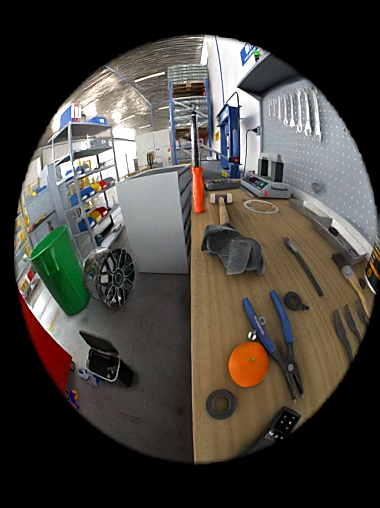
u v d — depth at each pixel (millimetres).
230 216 518
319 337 147
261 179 736
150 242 1426
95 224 1679
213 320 211
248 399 114
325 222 420
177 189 1129
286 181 780
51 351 443
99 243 1838
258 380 114
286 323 173
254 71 433
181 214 1244
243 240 256
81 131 1216
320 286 224
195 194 527
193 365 159
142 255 1527
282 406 92
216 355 168
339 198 366
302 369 122
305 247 335
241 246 247
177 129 3296
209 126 3113
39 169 2825
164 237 1380
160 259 1529
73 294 1069
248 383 114
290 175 723
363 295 143
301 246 341
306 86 267
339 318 149
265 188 654
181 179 1315
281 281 256
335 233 357
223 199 610
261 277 272
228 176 1396
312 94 266
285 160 738
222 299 242
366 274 182
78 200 1340
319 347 135
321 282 231
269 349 152
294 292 222
